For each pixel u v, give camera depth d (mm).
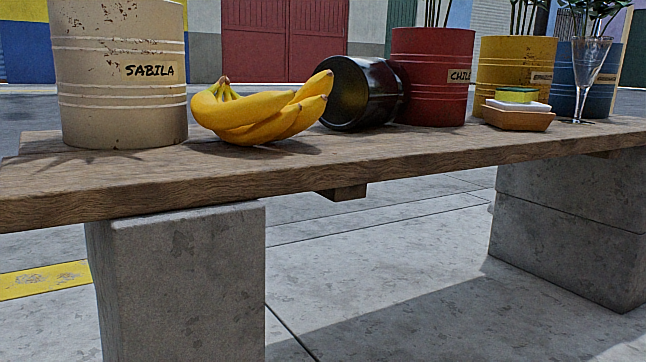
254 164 499
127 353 432
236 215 457
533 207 1197
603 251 1056
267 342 890
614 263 1038
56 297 1021
